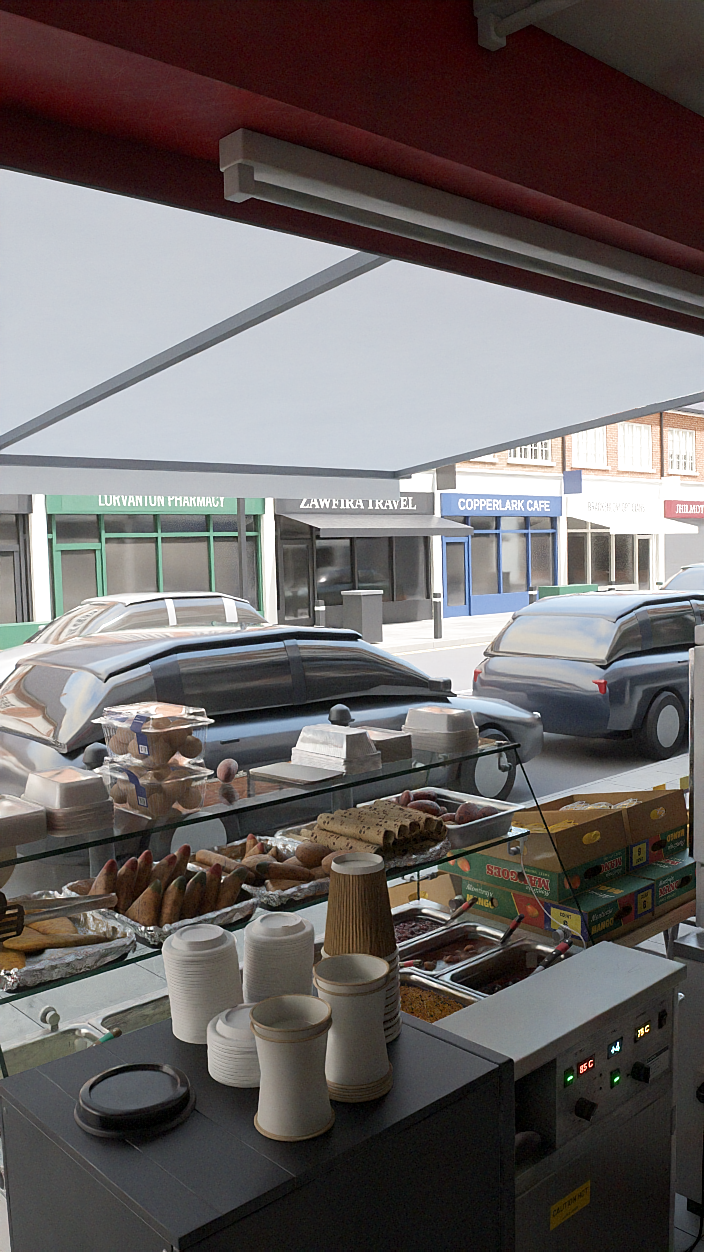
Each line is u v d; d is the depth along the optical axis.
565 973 2.178
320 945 2.480
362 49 1.512
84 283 2.490
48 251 2.271
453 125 1.652
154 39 1.274
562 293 2.282
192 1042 1.170
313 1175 0.922
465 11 1.663
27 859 1.647
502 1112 1.108
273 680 6.375
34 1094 1.059
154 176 1.573
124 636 6.386
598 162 1.927
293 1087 0.968
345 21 1.488
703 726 2.606
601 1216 2.052
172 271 2.477
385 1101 1.033
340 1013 1.032
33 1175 1.034
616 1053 2.065
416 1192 1.017
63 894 1.976
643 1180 2.157
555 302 3.034
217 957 1.166
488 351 3.514
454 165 1.672
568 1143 1.960
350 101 1.500
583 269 2.144
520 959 2.423
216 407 3.921
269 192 1.553
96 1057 1.139
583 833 2.639
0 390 3.353
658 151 2.068
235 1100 1.042
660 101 2.069
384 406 4.206
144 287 2.564
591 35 1.828
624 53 1.899
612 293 2.415
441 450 5.382
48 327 2.784
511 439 5.264
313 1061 0.972
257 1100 1.041
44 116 1.430
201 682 6.027
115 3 1.235
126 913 1.843
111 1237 0.914
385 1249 0.989
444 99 1.636
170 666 5.917
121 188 1.550
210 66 1.332
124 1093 1.026
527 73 1.776
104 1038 1.968
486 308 3.029
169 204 1.631
